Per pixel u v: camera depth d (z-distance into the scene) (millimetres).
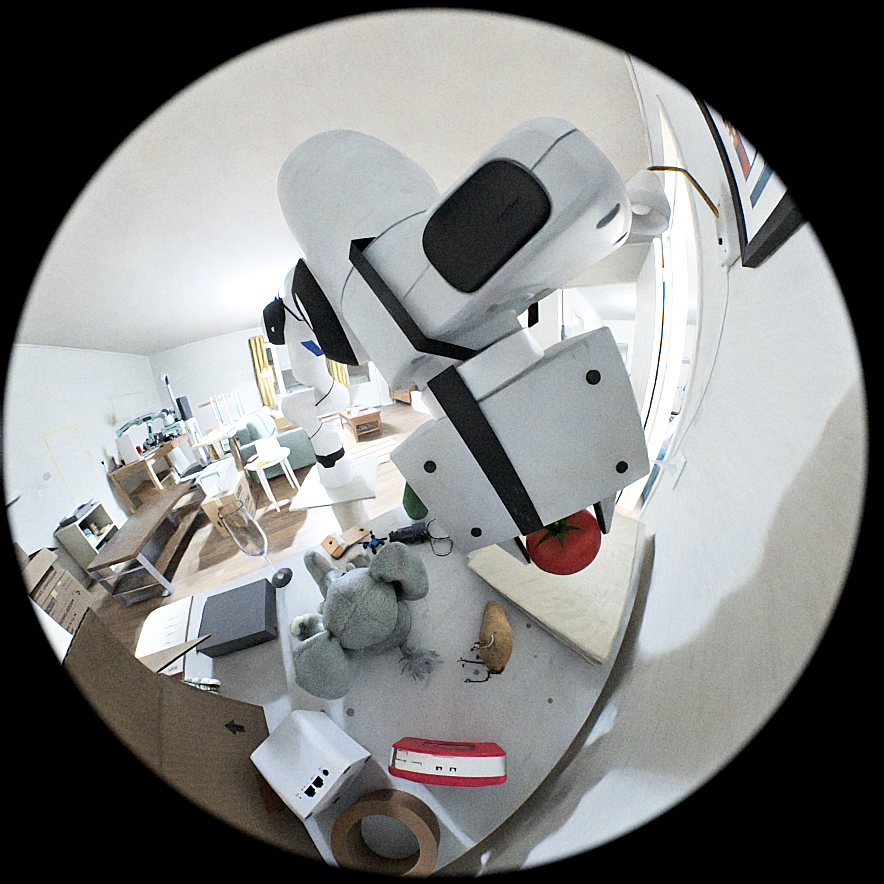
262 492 1874
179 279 803
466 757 71
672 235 433
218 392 2940
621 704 87
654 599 188
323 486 737
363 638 151
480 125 350
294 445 1991
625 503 1247
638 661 123
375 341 73
